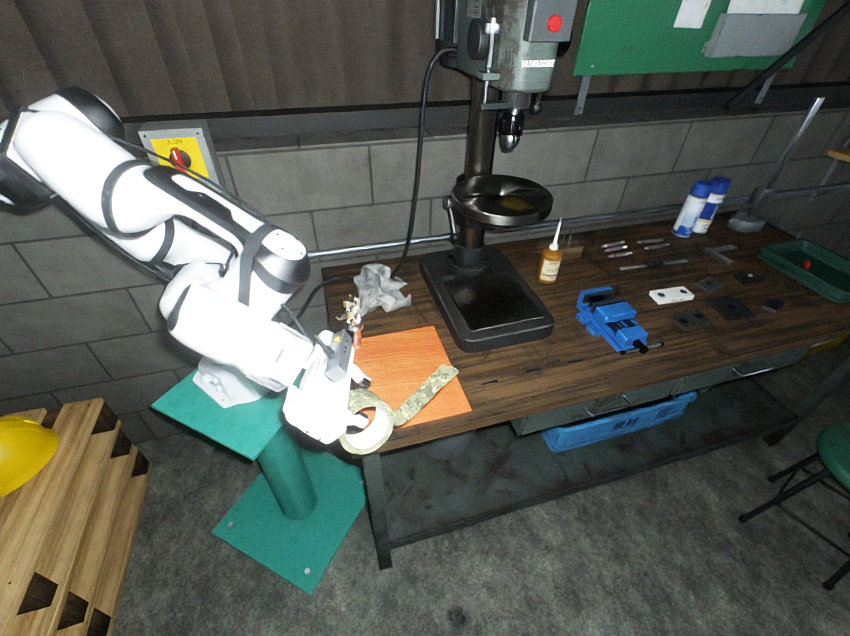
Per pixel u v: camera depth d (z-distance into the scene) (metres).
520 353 1.083
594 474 1.480
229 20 1.033
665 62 1.339
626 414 1.500
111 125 0.649
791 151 1.472
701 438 1.606
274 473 1.276
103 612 1.267
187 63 1.063
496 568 1.404
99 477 1.305
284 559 1.401
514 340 1.088
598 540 1.480
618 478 1.508
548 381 1.009
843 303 1.281
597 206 1.649
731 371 1.189
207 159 1.061
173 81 1.099
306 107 1.213
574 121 1.450
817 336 1.159
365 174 1.294
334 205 1.329
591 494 1.613
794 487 1.369
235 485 1.613
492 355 1.075
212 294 0.550
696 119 1.520
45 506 1.101
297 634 1.253
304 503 1.454
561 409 1.041
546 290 1.304
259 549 1.424
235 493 1.588
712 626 1.288
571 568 1.408
